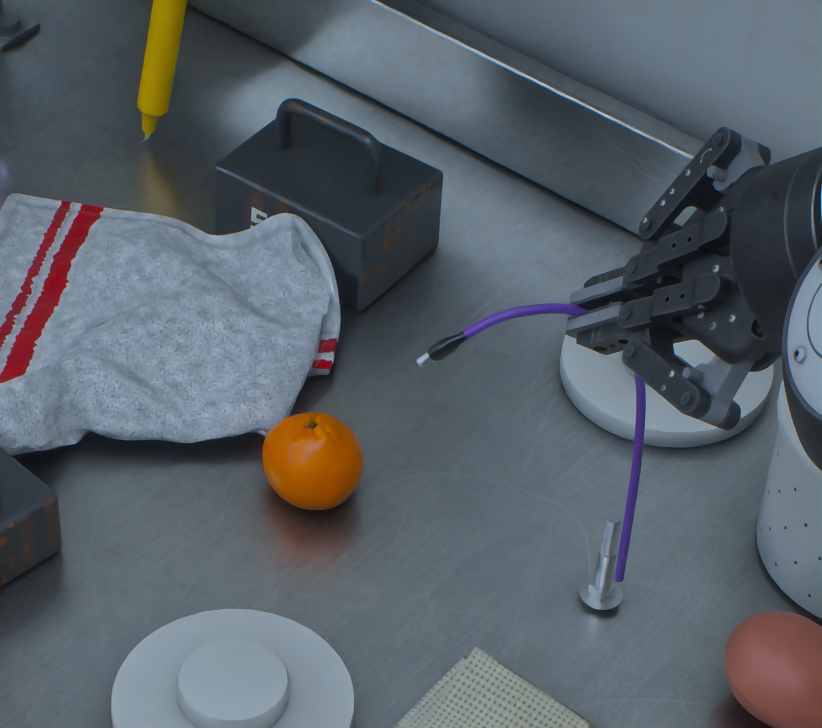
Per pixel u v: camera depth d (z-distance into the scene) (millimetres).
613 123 1497
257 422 1392
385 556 1347
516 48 1568
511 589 1332
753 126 1473
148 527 1358
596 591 1318
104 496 1374
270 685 1241
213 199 1560
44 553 1333
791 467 1281
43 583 1328
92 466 1391
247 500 1374
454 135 1600
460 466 1397
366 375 1448
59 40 1676
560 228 1547
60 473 1386
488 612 1320
